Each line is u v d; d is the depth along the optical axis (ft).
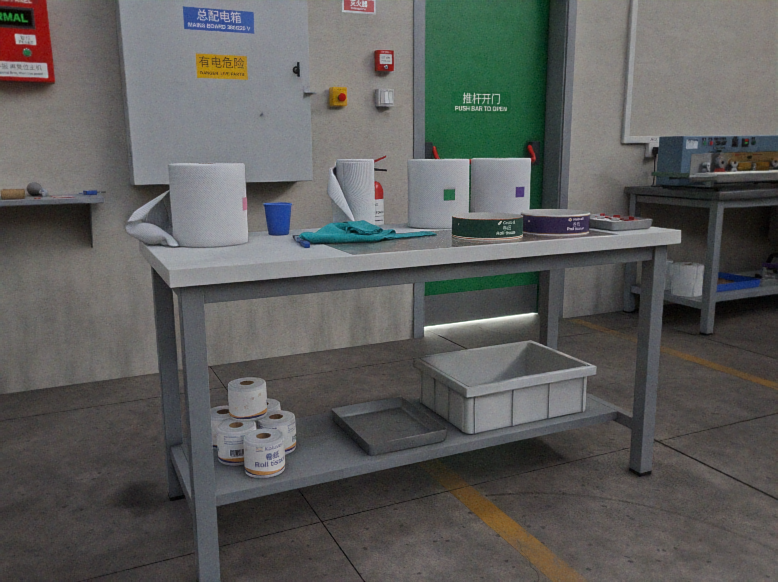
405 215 12.439
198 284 5.071
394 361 11.576
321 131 11.514
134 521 6.693
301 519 6.692
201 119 10.080
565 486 7.303
